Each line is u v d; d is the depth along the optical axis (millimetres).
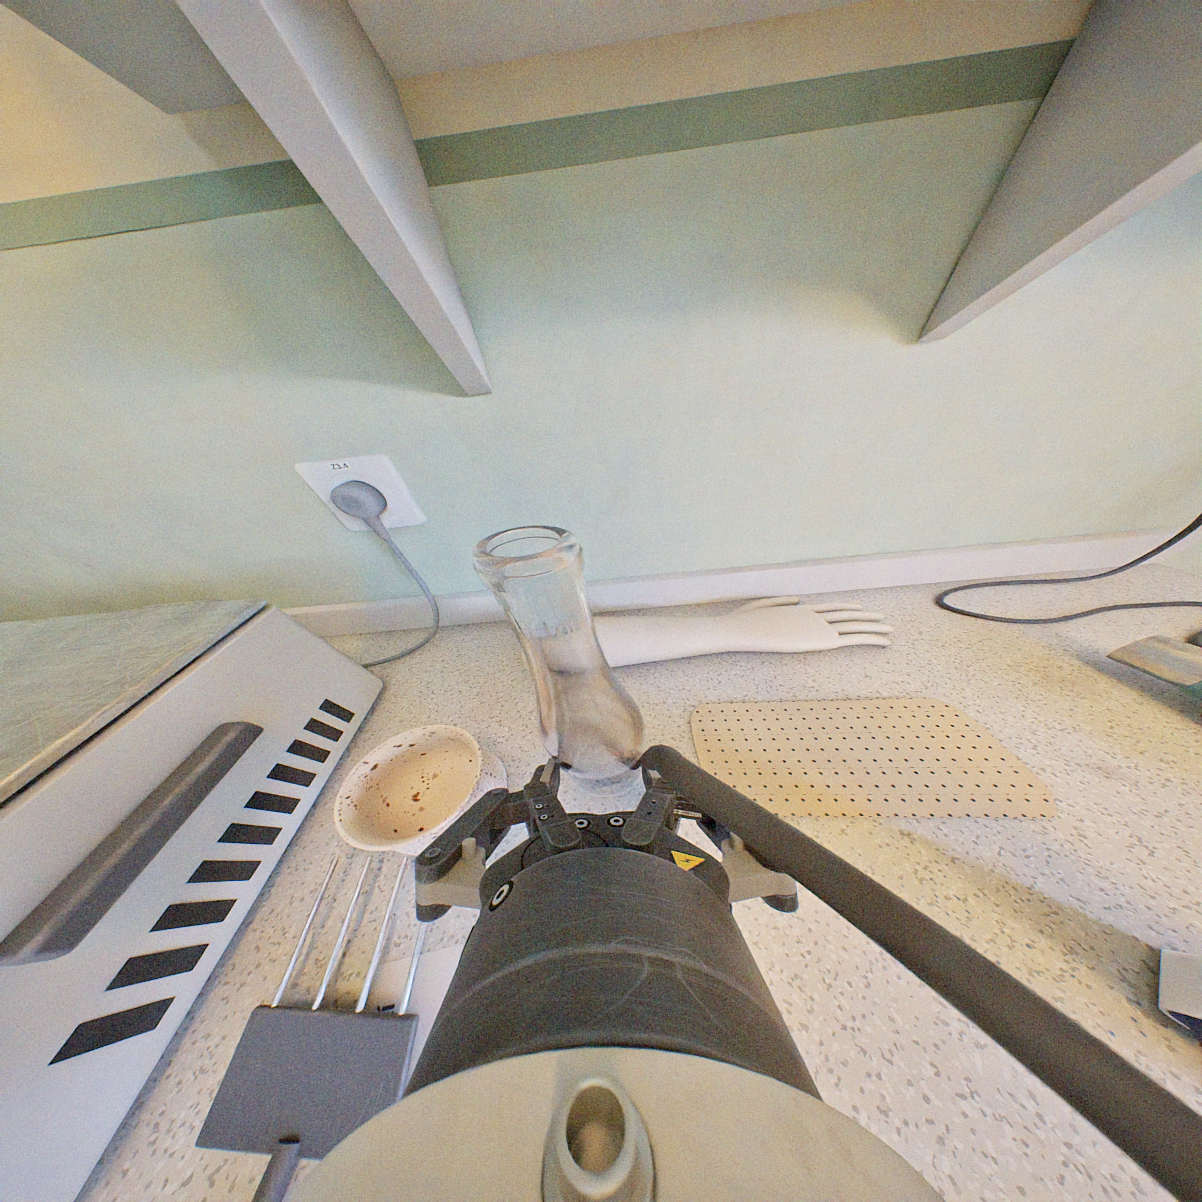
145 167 166
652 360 239
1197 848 193
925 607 389
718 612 419
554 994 55
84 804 148
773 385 255
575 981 56
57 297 201
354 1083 149
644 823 125
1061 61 154
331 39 103
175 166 166
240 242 187
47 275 193
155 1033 158
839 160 173
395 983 180
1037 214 168
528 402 257
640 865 85
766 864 114
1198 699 252
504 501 325
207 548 354
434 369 237
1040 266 176
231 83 141
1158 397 274
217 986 186
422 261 148
